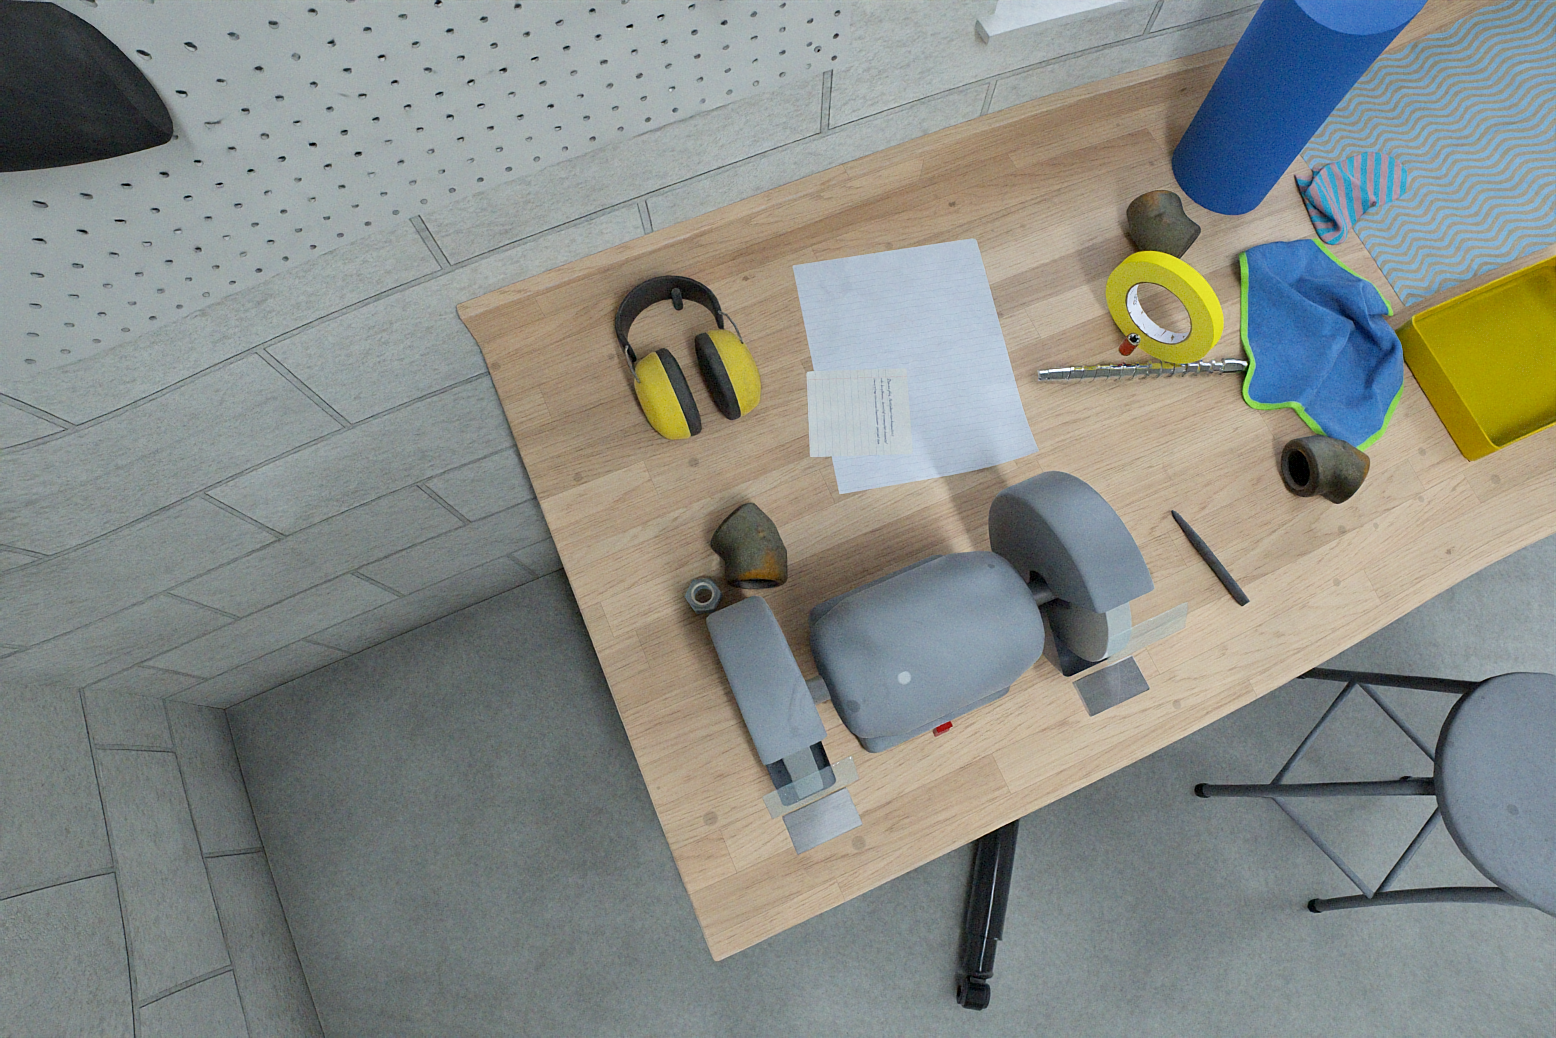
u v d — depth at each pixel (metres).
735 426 0.909
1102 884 1.632
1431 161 1.024
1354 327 0.951
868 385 0.923
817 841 0.702
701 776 0.812
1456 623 1.780
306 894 1.600
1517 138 1.033
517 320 0.914
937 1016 1.565
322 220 0.676
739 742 0.821
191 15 0.488
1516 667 1.755
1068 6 0.808
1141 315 0.919
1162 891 1.629
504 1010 1.554
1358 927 1.608
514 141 0.693
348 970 1.564
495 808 1.654
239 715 1.691
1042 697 0.837
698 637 0.848
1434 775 1.112
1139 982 1.583
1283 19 0.751
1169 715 0.834
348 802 1.651
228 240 0.645
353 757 1.675
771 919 0.779
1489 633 1.775
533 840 1.640
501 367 0.923
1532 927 1.616
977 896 1.571
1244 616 0.862
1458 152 1.028
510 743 1.688
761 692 0.617
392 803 1.653
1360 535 0.887
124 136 0.469
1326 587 0.871
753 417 0.912
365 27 0.552
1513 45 1.069
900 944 1.599
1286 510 0.893
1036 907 1.620
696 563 0.868
